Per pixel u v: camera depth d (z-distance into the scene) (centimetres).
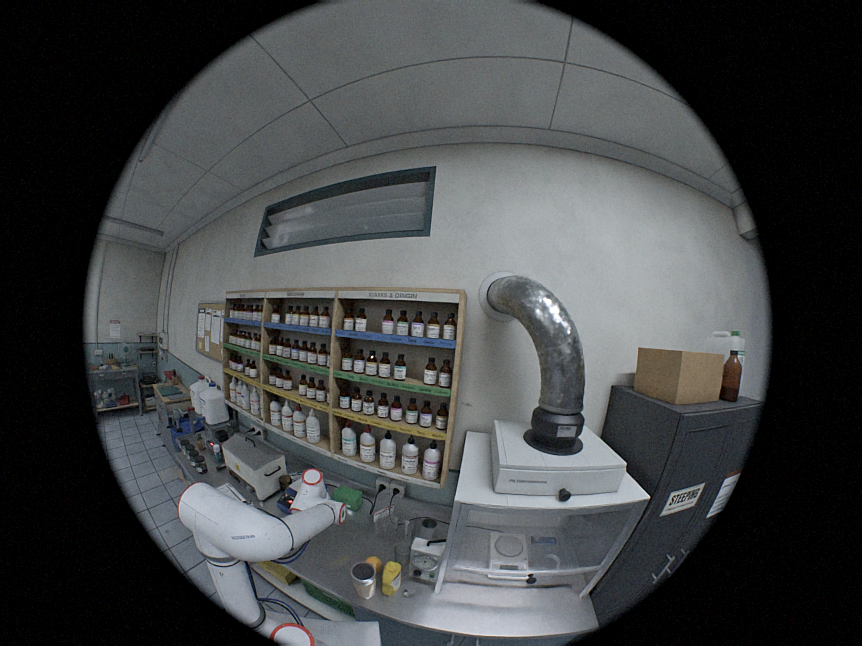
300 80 51.8
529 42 33.4
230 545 17.3
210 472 77.2
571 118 64.9
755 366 42.7
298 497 54.4
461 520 45.8
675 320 67.5
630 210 73.6
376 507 94.1
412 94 68.8
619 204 75.2
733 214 46.5
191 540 63.3
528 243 87.5
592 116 58.5
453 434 93.1
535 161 85.9
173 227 157.8
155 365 218.0
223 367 119.3
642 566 28.9
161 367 211.6
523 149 87.2
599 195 78.0
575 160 80.4
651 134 49.7
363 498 99.6
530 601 38.1
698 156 40.7
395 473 85.5
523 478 47.0
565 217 83.0
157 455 120.2
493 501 45.3
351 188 116.0
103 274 105.1
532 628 26.5
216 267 148.9
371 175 108.1
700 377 39.0
